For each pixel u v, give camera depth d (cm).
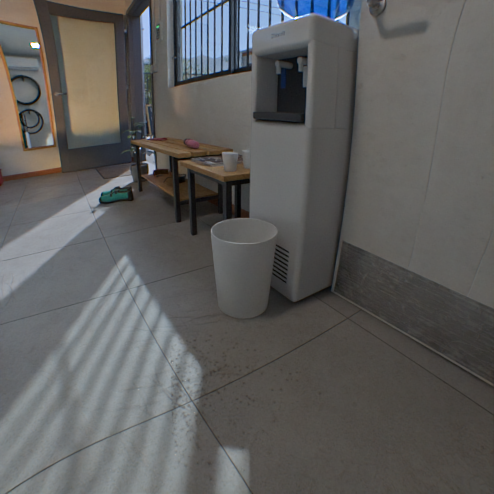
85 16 294.9
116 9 320.3
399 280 88.5
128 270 129.6
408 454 54.7
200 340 90.8
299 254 99.3
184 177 222.8
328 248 106.9
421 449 55.5
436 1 60.0
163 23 234.9
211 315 102.7
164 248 151.1
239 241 110.4
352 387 72.8
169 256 143.1
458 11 57.4
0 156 308.3
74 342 85.7
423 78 67.0
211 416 65.5
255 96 99.9
